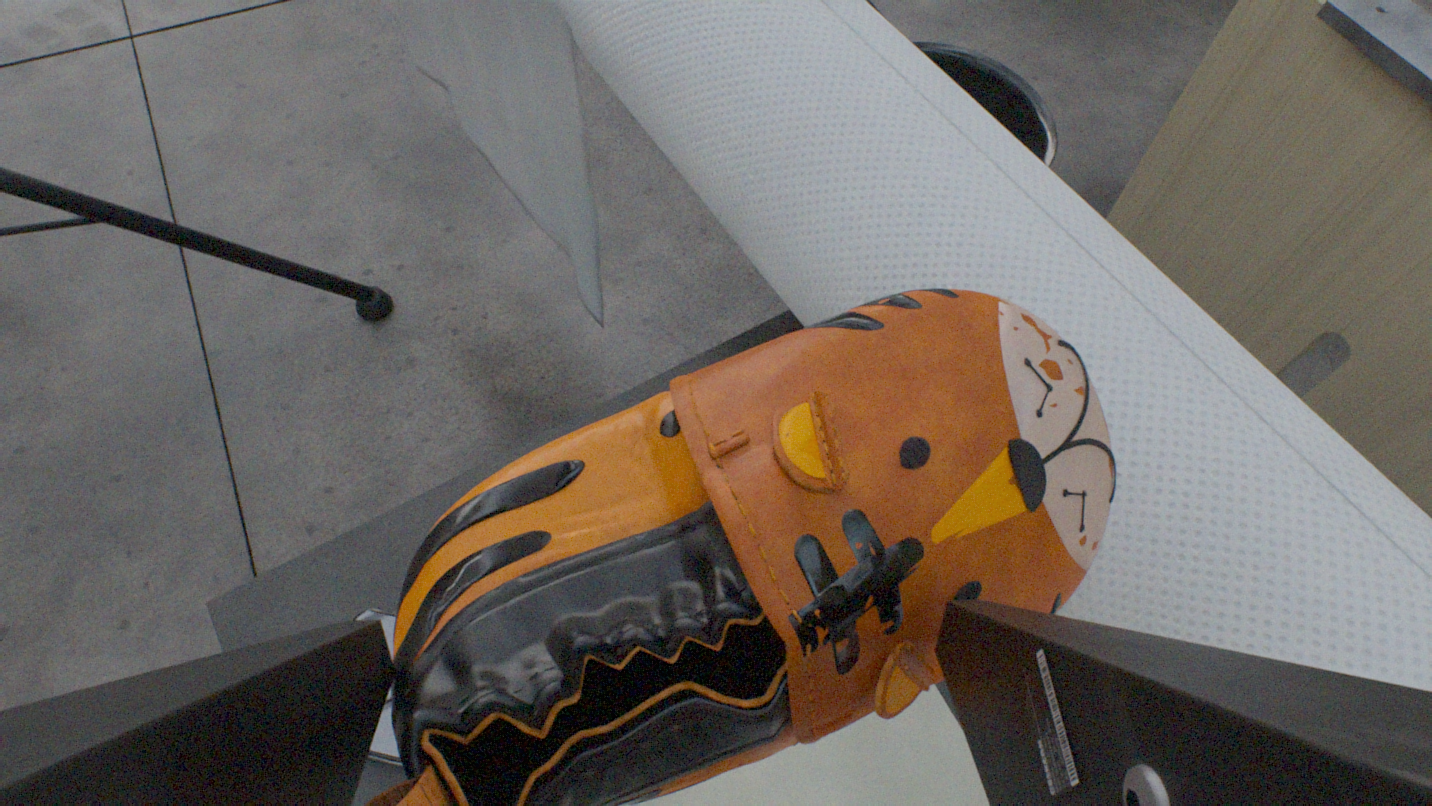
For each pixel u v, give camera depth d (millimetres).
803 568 114
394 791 105
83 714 68
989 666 108
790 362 132
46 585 1031
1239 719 61
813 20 413
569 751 118
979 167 367
